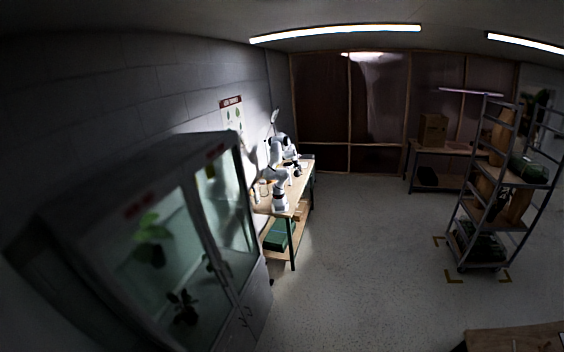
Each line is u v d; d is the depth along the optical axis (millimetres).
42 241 553
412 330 1472
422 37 1810
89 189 643
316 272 2266
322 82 3661
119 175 729
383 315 1674
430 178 3145
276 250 2385
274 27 1479
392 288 1912
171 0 664
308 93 3841
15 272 394
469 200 1906
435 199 3122
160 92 1126
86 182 717
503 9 619
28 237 500
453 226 2500
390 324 1579
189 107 1389
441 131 2818
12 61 382
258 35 1674
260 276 1563
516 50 1469
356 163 4218
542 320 1025
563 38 636
